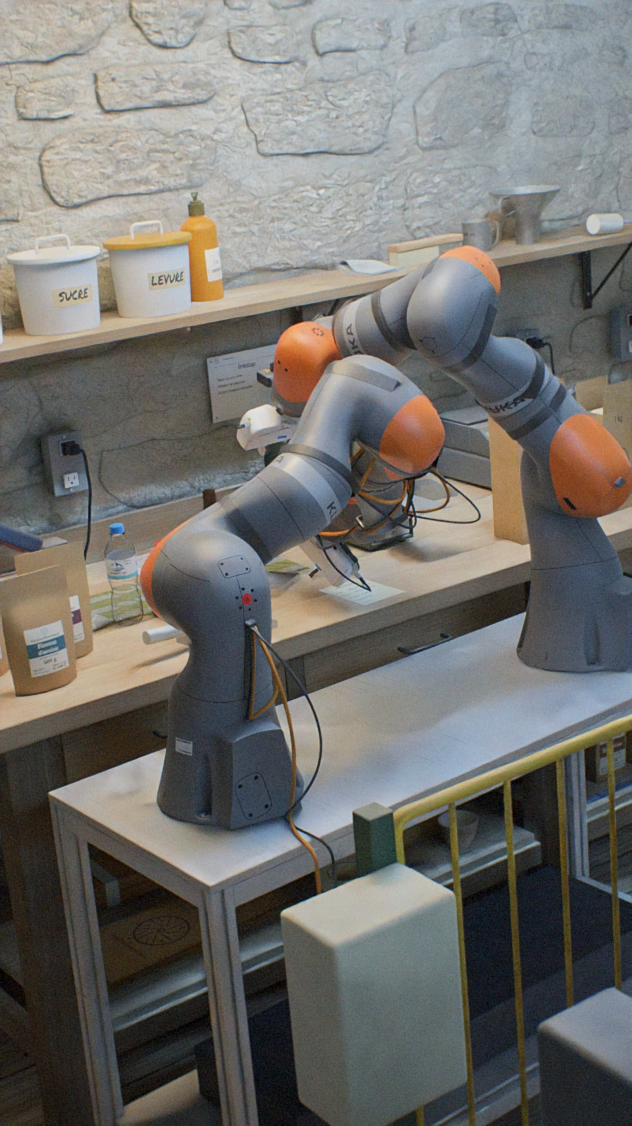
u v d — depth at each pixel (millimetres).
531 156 4263
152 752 3066
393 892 1817
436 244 3953
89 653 3159
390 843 1879
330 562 3214
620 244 4503
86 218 3583
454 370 2908
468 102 4117
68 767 2969
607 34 4330
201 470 3866
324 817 2634
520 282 4317
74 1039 3082
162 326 3453
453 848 1958
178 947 3349
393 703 3056
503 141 4203
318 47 3827
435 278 2878
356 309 3035
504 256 3950
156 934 3405
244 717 2633
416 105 4018
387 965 1767
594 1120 1524
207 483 3884
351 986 1743
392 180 4033
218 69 3700
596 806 3836
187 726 2643
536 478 3090
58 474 3600
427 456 2743
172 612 2591
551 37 4226
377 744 2886
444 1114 2913
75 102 3519
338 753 2864
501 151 4207
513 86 4187
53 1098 3094
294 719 3023
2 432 3565
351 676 3305
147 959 3314
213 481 3895
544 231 4338
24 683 2963
